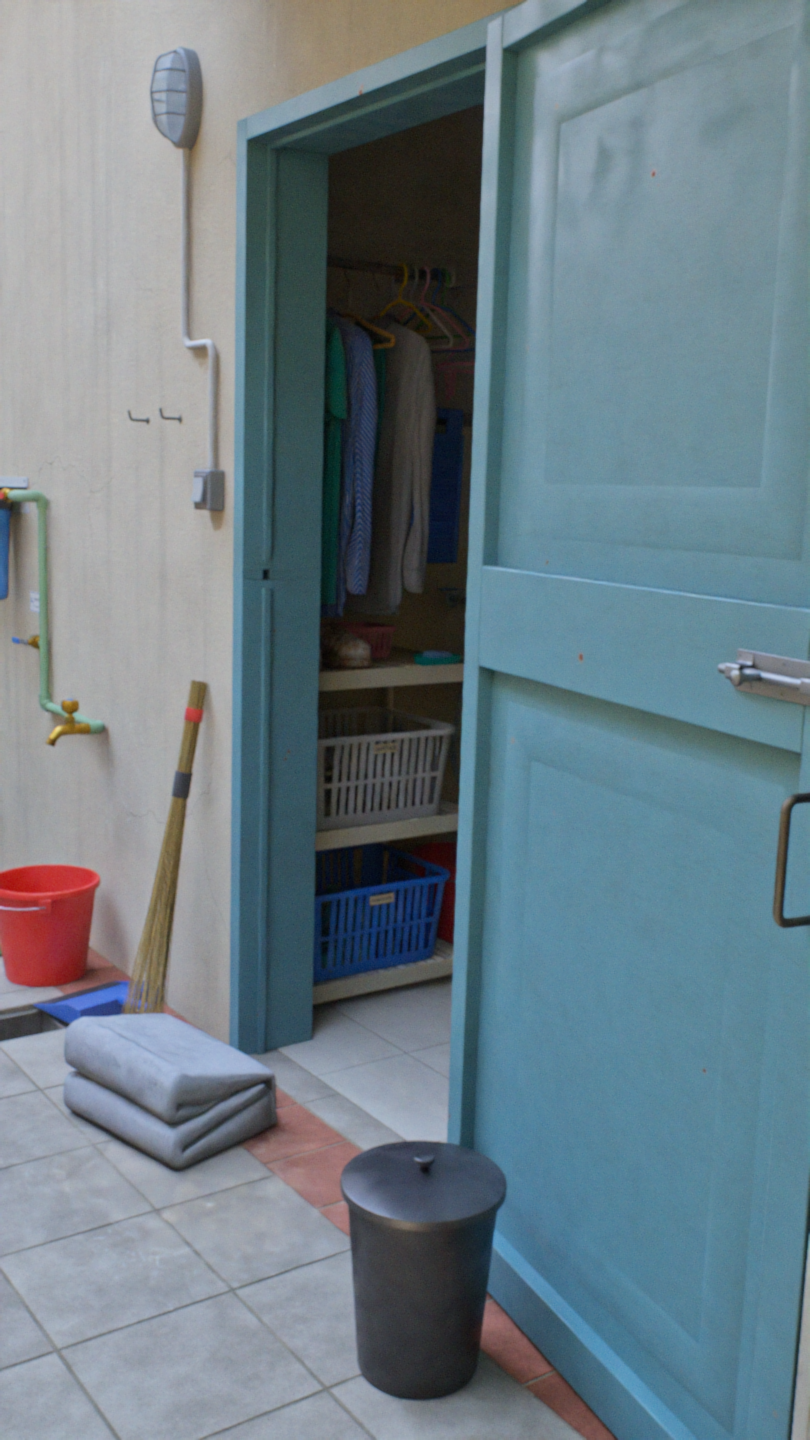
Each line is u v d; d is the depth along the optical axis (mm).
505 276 2113
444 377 3933
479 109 3859
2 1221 2464
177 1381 2040
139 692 3513
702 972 1748
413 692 4045
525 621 2061
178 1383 2036
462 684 4030
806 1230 1549
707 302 1678
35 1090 2996
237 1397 2009
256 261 2909
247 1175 2654
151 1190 2587
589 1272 2022
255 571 3023
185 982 3412
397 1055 3238
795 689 1499
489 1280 2267
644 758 1835
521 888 2162
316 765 3195
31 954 3569
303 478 3056
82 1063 2819
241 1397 2009
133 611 3506
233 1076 2751
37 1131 2807
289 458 3028
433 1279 1964
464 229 3893
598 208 1884
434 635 4057
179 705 3324
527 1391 2046
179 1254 2376
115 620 3605
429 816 3653
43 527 3923
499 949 2238
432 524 3964
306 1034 3299
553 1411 2003
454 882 3916
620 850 1906
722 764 1692
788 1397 1588
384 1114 2931
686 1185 1800
